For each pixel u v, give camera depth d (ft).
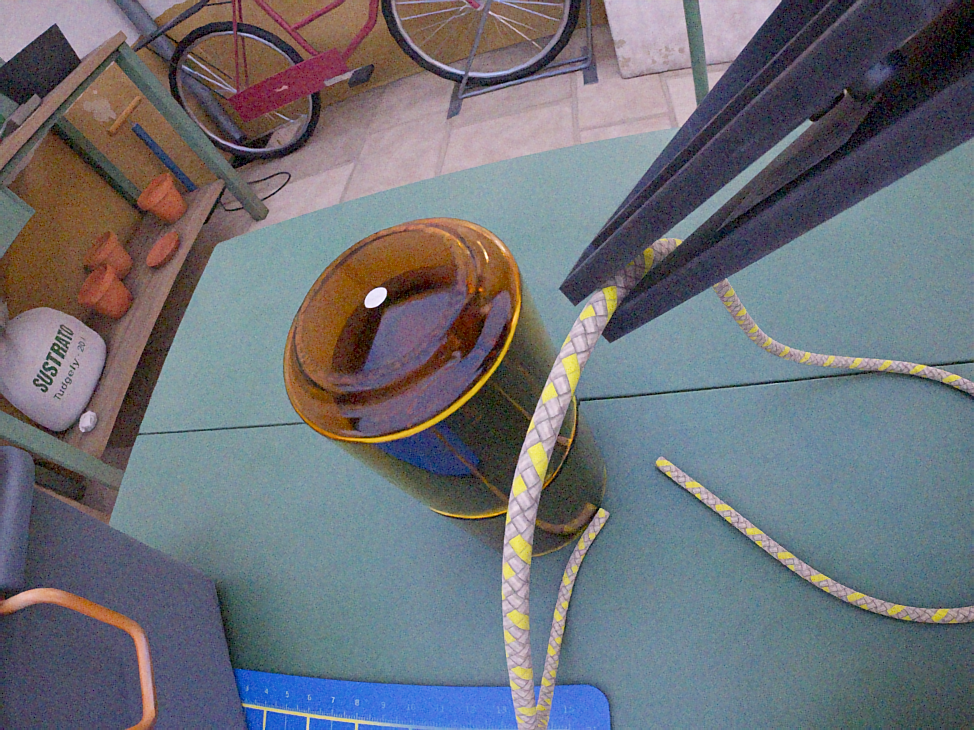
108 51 4.025
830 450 0.604
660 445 0.694
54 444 3.550
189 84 6.699
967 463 0.526
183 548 0.898
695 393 0.711
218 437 1.006
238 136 7.473
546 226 0.969
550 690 0.527
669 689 0.541
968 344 0.589
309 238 1.233
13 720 0.374
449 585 0.699
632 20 4.594
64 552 0.530
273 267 1.230
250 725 0.671
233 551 0.854
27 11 4.719
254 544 0.845
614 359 0.784
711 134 0.203
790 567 0.549
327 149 6.669
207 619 0.730
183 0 5.875
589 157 1.028
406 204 1.157
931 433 0.560
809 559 0.554
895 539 0.523
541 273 0.916
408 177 5.582
